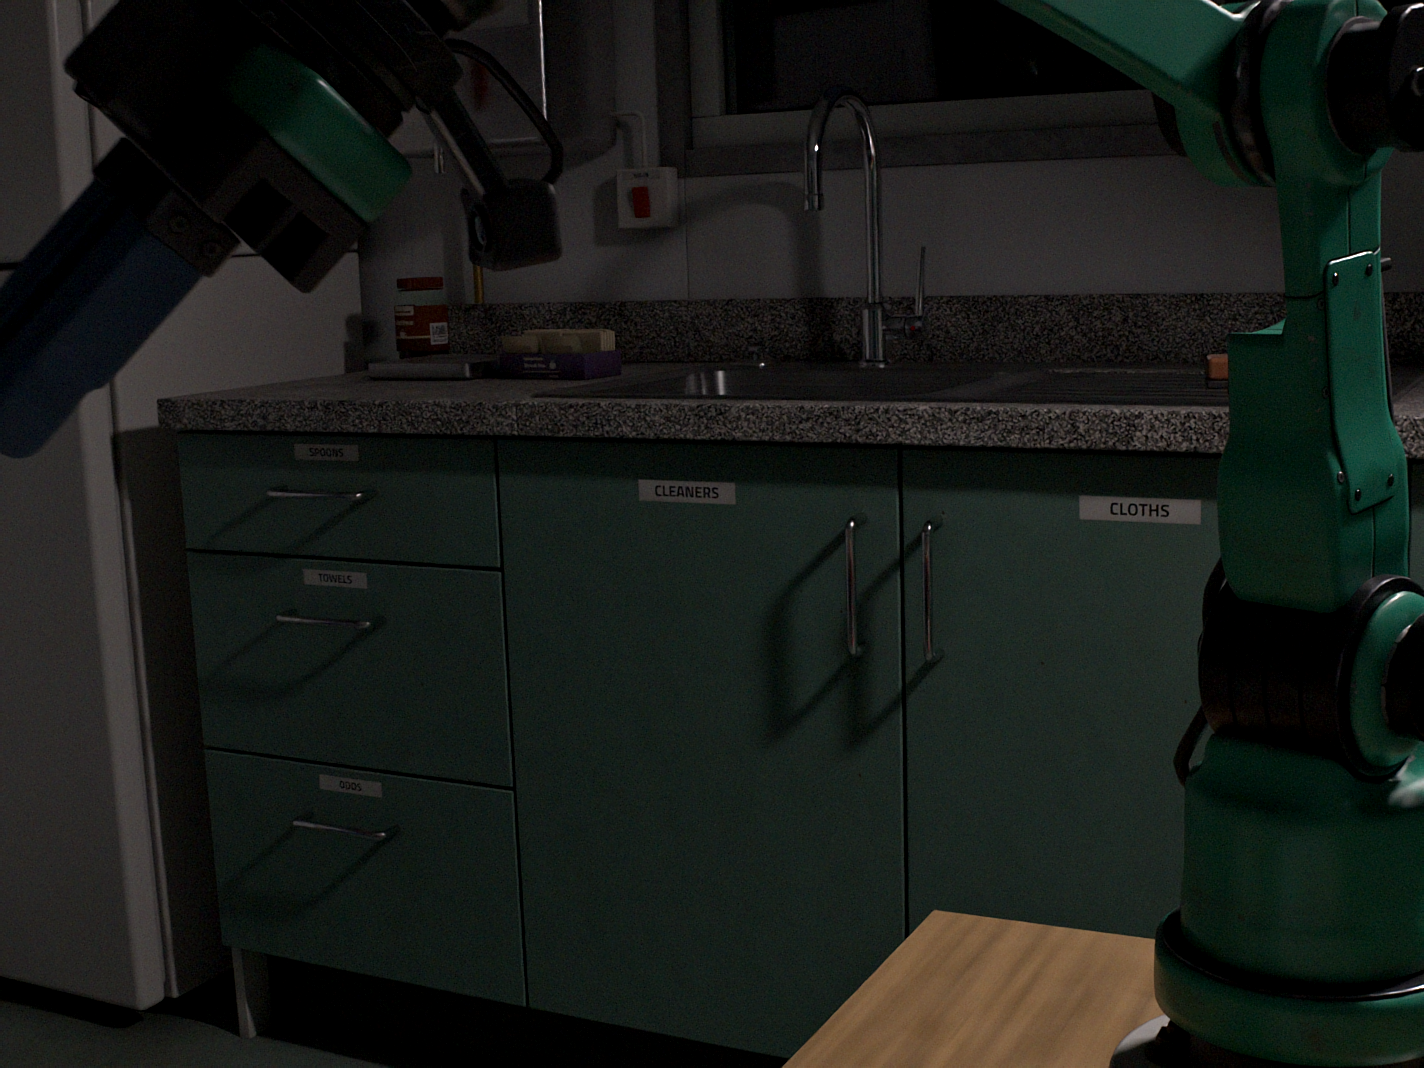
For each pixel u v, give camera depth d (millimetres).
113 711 2406
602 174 2622
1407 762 626
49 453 2369
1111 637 1786
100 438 2357
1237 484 605
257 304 2612
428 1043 2394
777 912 2022
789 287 2516
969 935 924
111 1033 2510
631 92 2576
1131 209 2275
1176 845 1791
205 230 379
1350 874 596
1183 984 631
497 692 2150
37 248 390
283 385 2442
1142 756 1792
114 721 2408
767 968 2041
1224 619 624
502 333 2731
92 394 2340
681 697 2031
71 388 383
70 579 2392
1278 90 550
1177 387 1954
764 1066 2150
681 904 2080
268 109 353
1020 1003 840
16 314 385
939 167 2384
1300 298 573
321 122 357
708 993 2085
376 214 376
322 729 2290
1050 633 1815
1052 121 2322
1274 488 594
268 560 2282
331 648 2259
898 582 1883
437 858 2238
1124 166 2269
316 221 369
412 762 2230
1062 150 2299
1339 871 596
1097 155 2279
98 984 2510
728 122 2536
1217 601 630
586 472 2037
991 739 1865
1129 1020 816
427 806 2231
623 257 2630
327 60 366
